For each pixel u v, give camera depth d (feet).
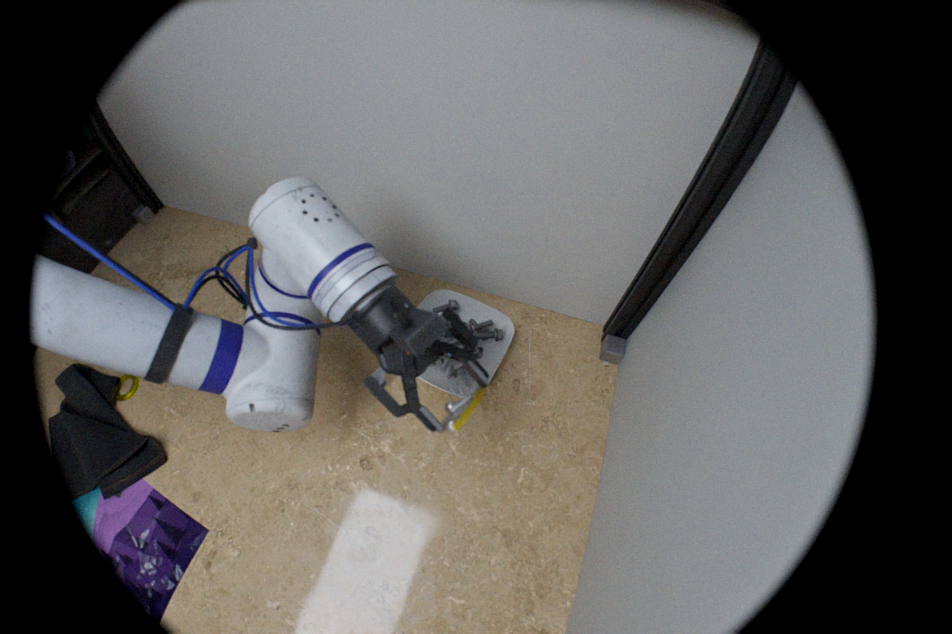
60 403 2.142
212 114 2.033
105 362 1.037
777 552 0.587
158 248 2.899
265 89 1.771
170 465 1.960
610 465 1.813
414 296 2.575
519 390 2.192
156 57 1.757
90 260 6.628
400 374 1.378
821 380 0.637
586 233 1.855
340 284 1.280
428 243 2.359
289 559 1.721
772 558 0.593
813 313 0.713
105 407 2.078
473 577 1.682
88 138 7.901
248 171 2.377
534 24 1.172
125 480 1.877
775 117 0.998
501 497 1.879
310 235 1.286
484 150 1.672
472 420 2.100
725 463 0.890
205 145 2.293
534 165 1.645
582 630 1.367
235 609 1.582
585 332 2.398
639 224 1.695
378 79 1.545
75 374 2.128
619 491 1.573
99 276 2.758
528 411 2.123
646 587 1.040
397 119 1.688
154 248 2.902
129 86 2.008
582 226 1.829
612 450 1.861
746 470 0.795
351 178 2.116
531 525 1.803
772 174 1.012
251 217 1.324
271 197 1.290
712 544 0.816
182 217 3.097
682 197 1.486
